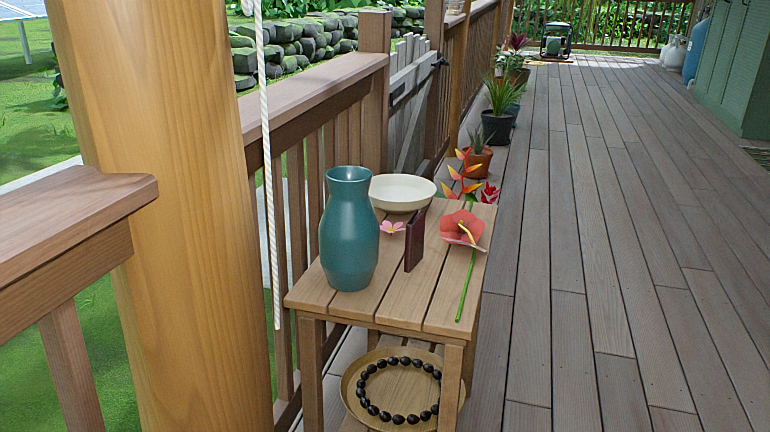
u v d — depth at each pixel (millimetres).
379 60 1654
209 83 730
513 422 1606
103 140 687
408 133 2458
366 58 1645
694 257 2576
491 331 2008
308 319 1094
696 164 3851
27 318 598
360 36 1763
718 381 1791
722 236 2811
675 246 2676
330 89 1279
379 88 1814
